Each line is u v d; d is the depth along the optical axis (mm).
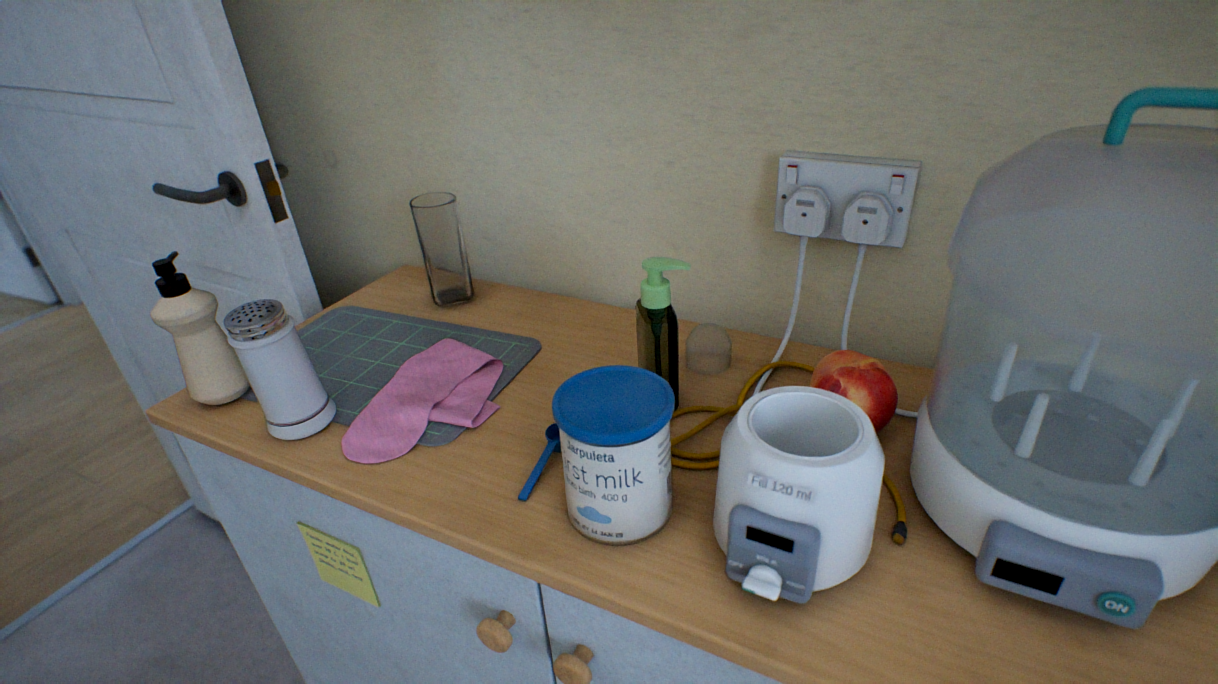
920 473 595
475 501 650
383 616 823
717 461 669
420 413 753
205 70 906
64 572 1751
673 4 749
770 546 499
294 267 1067
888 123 709
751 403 549
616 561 579
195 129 986
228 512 888
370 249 1204
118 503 1964
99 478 2064
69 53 1052
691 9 742
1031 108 644
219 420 786
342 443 731
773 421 569
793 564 498
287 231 1042
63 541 1845
